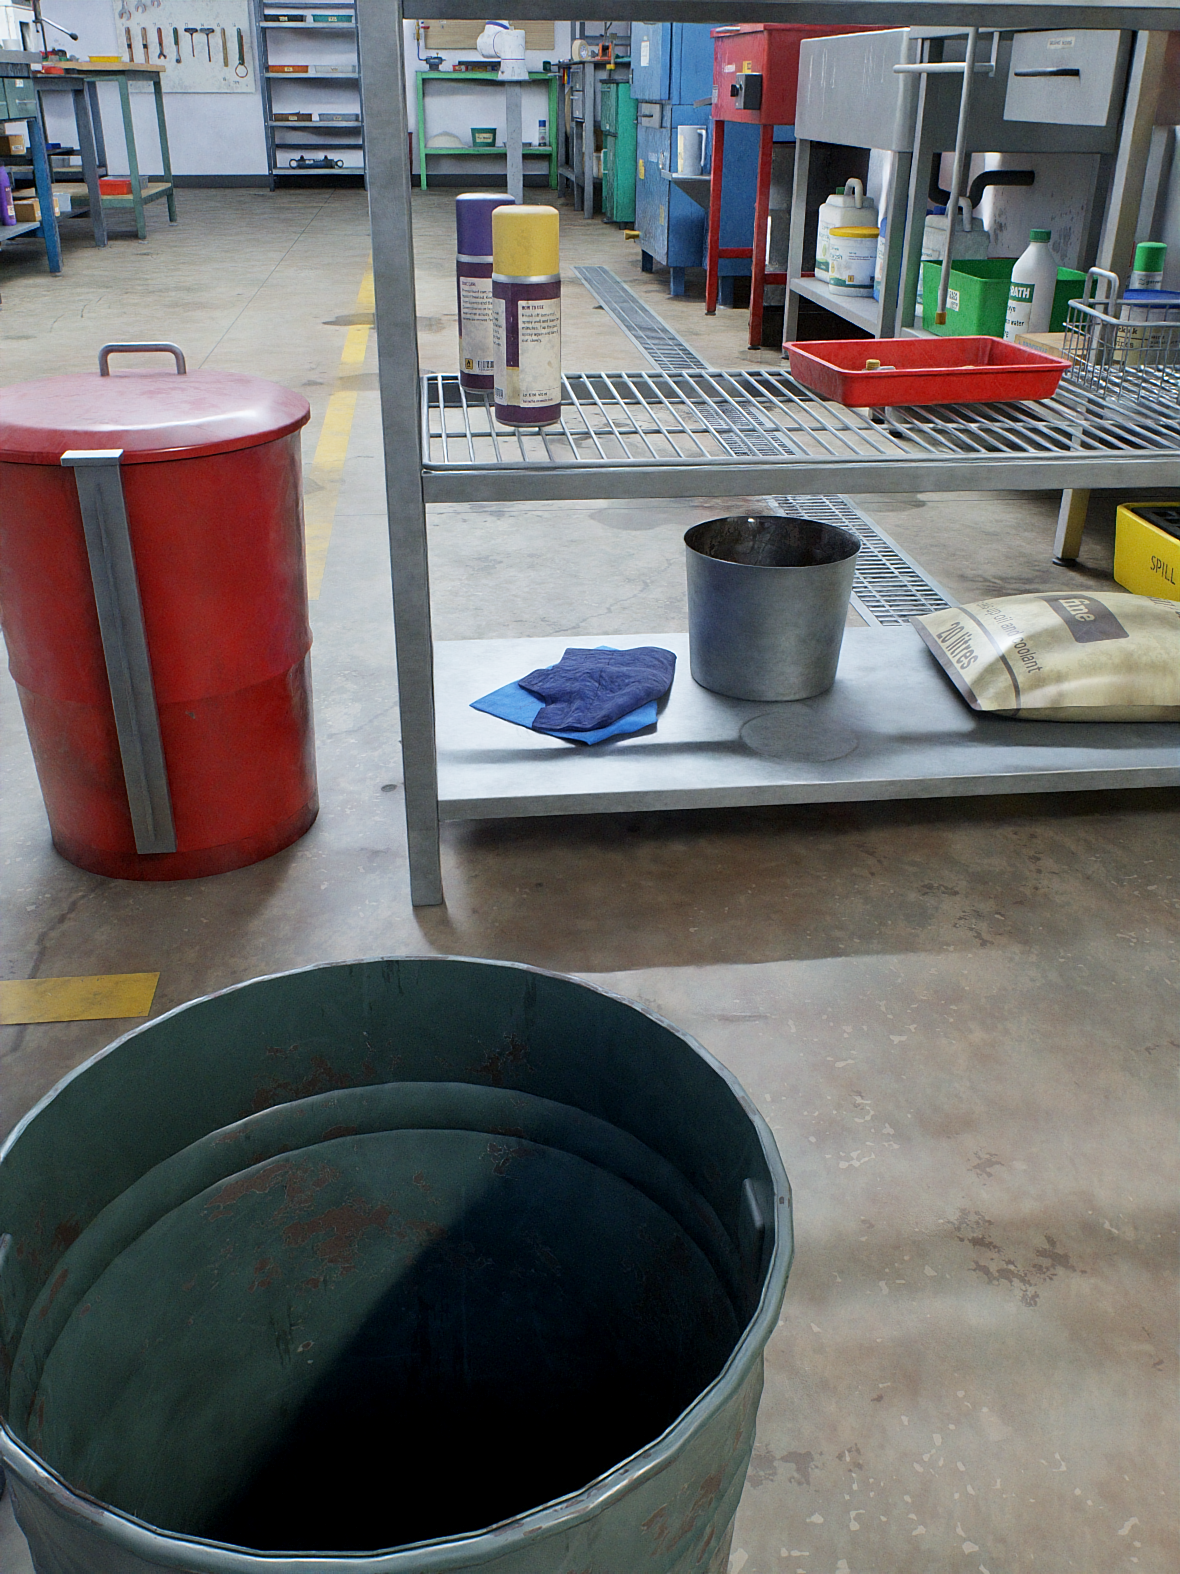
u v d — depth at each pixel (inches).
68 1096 23.15
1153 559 87.74
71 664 53.15
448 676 65.12
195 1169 26.25
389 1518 31.99
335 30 422.98
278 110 431.34
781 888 57.59
